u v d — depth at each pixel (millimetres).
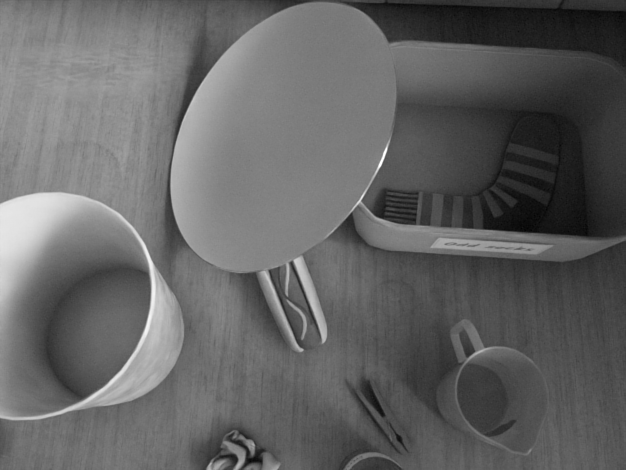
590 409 562
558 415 561
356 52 535
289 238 518
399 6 694
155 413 557
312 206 522
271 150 575
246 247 545
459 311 589
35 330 552
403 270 600
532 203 608
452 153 634
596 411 562
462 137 639
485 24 688
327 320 584
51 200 443
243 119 613
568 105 631
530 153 624
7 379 473
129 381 450
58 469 541
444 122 644
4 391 450
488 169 629
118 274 591
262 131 591
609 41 683
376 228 527
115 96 654
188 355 573
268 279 564
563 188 623
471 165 630
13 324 517
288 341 552
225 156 613
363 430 554
